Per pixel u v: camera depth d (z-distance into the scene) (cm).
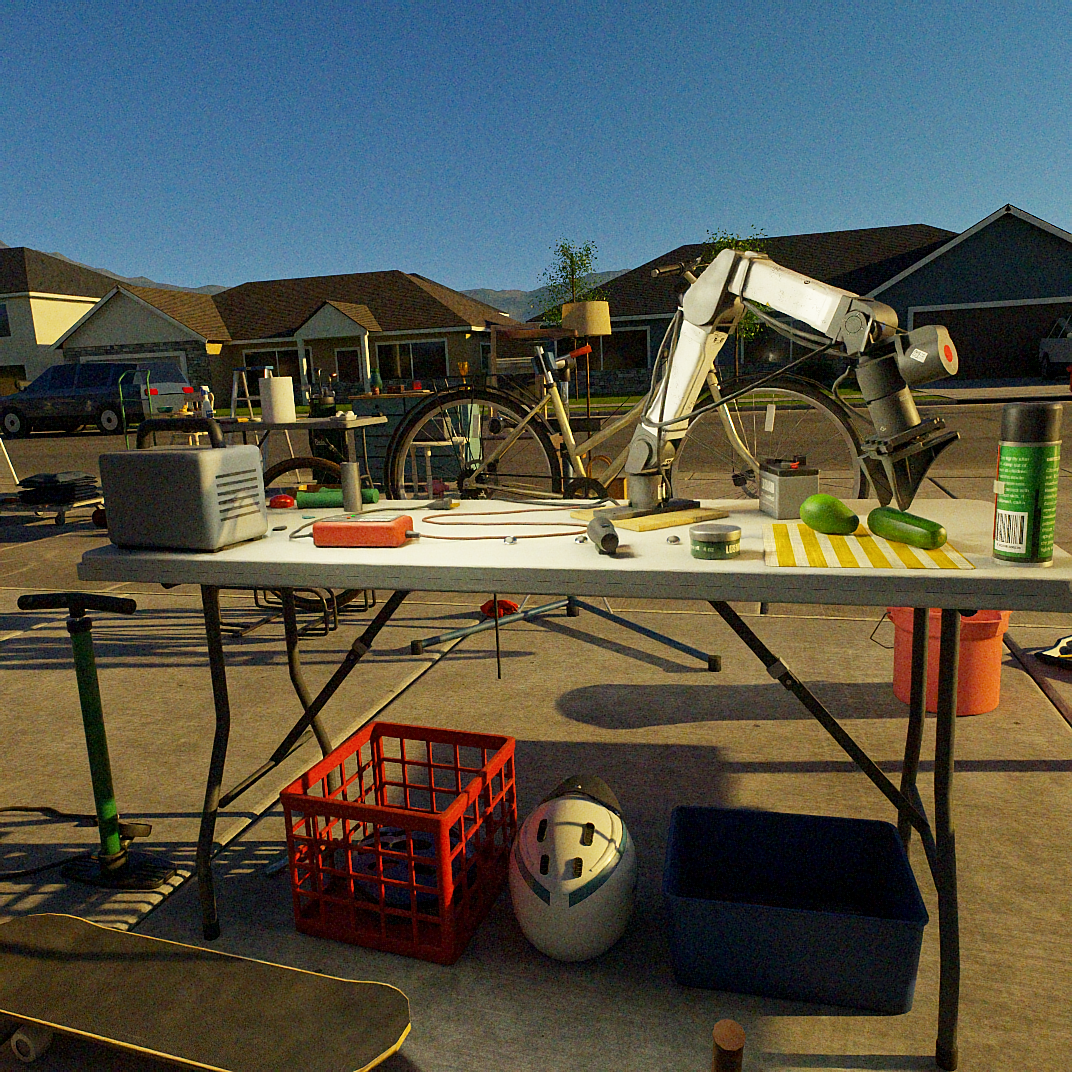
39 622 380.2
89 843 192.7
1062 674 265.7
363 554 130.9
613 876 144.4
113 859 176.1
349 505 173.0
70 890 175.1
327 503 179.4
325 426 560.7
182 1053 119.5
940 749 123.4
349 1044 117.5
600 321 693.6
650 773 212.7
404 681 285.2
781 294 123.8
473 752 229.0
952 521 135.5
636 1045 128.3
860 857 156.3
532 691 270.7
